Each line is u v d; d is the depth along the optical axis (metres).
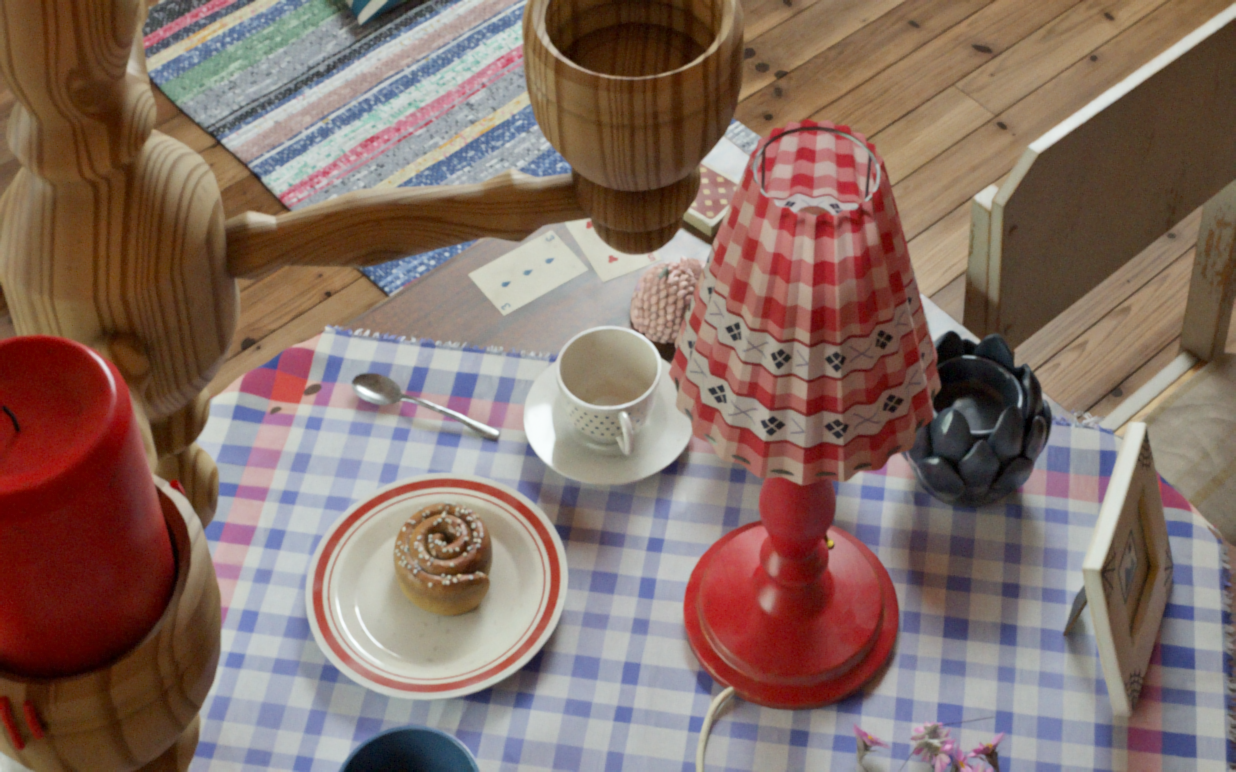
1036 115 3.017
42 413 0.539
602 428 1.534
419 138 2.946
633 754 1.404
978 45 3.119
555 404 1.588
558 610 1.458
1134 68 3.095
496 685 1.438
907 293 1.232
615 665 1.451
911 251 2.824
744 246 1.188
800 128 1.206
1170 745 1.417
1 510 0.514
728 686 1.431
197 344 0.767
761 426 1.230
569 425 1.584
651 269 1.659
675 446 1.560
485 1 3.155
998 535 1.533
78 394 0.541
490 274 1.698
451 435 1.584
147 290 0.732
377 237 0.779
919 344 1.259
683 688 1.440
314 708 1.422
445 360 1.634
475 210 0.788
